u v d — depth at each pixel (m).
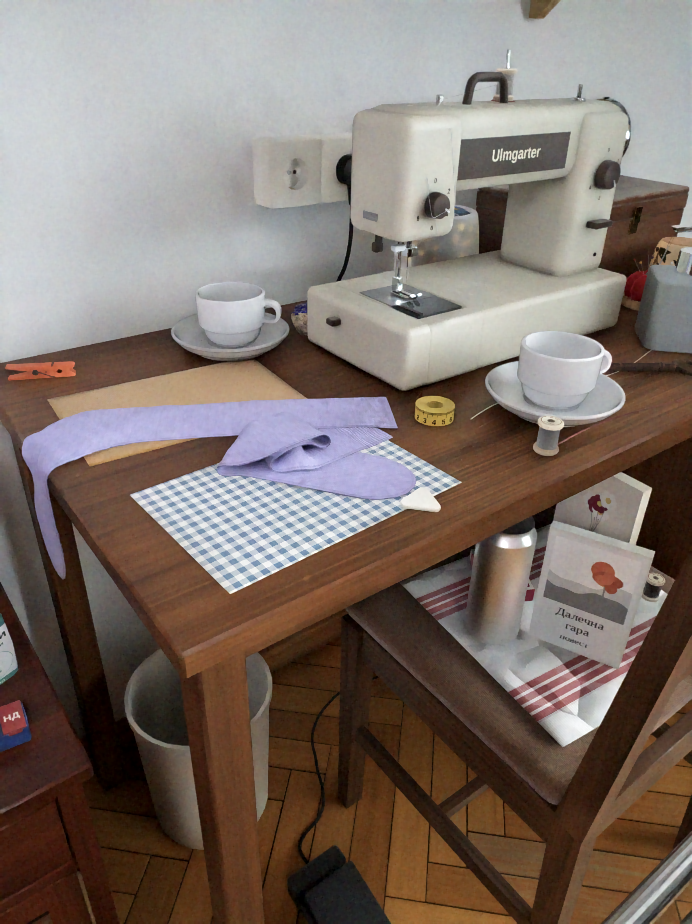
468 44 1.069
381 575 0.542
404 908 1.031
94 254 0.870
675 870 0.237
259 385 0.799
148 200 0.882
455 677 0.828
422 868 1.081
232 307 0.825
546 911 0.786
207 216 0.937
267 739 1.081
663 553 1.075
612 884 1.068
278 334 0.898
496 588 0.809
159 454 0.664
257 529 0.566
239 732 0.561
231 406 0.747
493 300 0.833
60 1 0.739
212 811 0.591
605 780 0.647
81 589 0.973
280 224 1.007
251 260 1.004
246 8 0.854
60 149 0.798
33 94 0.760
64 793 0.664
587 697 0.798
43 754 0.661
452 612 0.911
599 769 0.649
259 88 0.905
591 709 0.783
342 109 0.989
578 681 0.817
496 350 0.838
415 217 0.736
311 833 1.124
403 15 0.983
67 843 0.698
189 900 1.033
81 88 0.785
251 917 0.699
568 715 0.776
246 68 0.885
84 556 1.048
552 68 1.191
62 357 0.854
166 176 0.882
